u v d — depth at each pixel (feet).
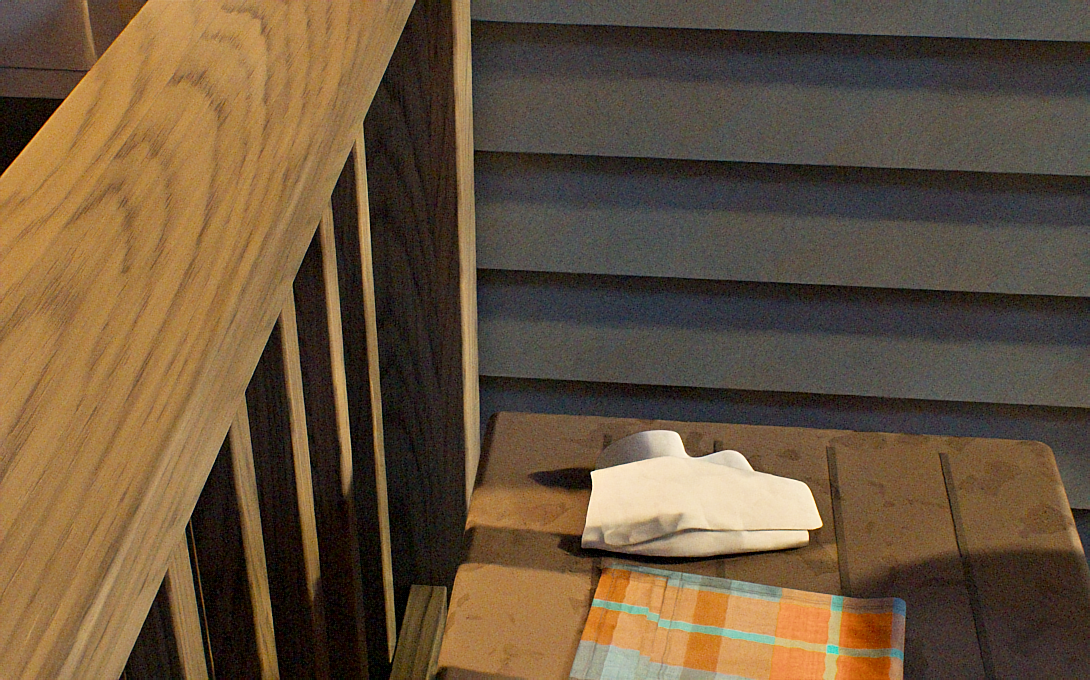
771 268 4.816
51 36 3.221
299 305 3.728
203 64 2.512
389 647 4.899
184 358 1.796
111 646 1.497
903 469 3.829
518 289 4.965
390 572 4.822
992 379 4.973
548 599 3.428
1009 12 4.313
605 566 3.510
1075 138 4.503
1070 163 4.540
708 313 4.948
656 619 3.361
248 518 3.066
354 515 4.177
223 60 2.527
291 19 2.679
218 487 2.992
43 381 1.755
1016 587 3.472
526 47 4.512
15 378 1.760
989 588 3.469
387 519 4.714
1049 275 4.749
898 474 3.812
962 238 4.716
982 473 3.818
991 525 3.651
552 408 5.204
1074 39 4.333
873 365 4.985
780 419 5.150
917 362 4.967
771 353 4.996
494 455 3.866
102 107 2.371
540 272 4.930
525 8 4.422
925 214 4.690
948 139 4.536
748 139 4.587
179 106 2.376
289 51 2.560
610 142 4.628
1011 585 3.477
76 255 1.993
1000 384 4.979
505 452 3.877
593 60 4.514
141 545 1.569
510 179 4.750
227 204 2.112
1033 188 4.623
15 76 3.278
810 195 4.692
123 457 1.638
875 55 4.437
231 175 2.184
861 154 4.580
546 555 3.551
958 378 4.982
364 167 4.065
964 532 3.627
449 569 5.197
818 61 4.459
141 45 2.576
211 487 2.993
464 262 4.574
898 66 4.447
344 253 4.117
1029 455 3.880
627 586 3.454
